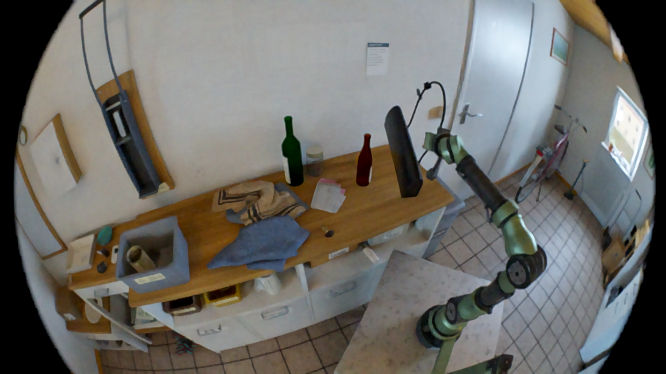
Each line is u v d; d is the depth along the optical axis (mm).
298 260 773
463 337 696
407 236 1231
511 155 2158
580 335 907
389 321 775
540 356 973
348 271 1089
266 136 965
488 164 2001
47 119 344
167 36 540
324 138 1094
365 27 814
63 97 376
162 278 602
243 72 757
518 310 1338
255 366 1167
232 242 803
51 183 440
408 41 920
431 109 1247
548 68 1509
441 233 1536
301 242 789
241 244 789
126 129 633
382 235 1154
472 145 1666
